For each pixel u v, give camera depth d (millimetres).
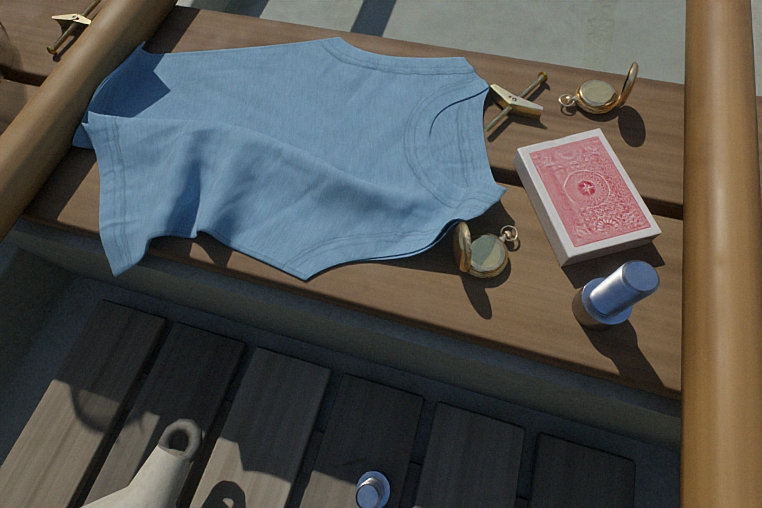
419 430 435
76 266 462
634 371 265
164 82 394
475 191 303
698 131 303
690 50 345
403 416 419
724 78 308
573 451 398
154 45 420
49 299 507
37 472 418
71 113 351
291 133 359
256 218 325
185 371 451
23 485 413
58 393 449
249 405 432
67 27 439
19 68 418
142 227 326
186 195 324
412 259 306
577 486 386
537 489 386
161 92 388
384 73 382
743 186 269
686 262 272
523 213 317
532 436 426
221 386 442
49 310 510
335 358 471
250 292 326
